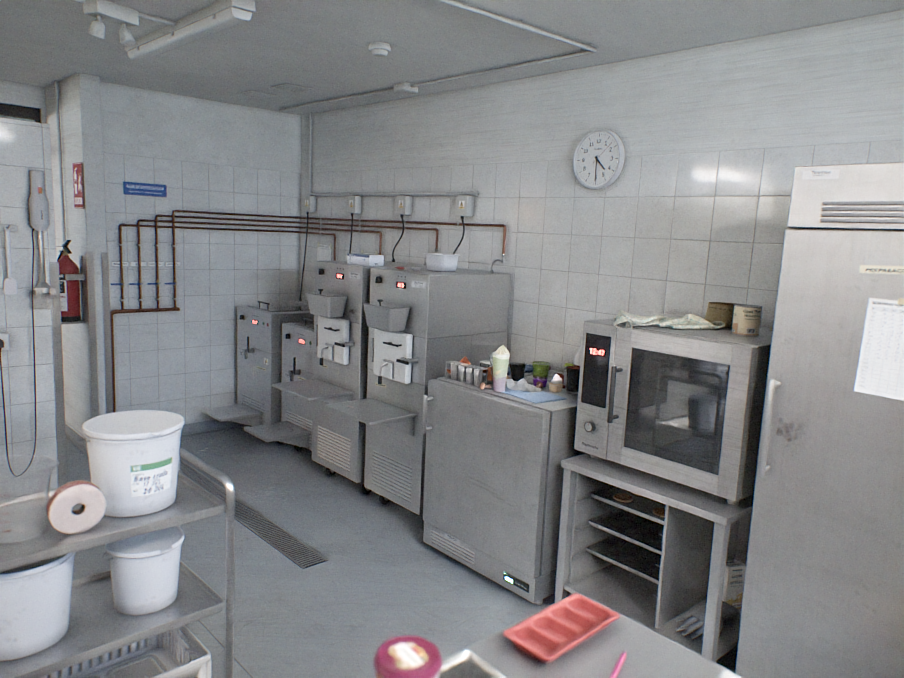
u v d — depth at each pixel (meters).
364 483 4.369
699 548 3.016
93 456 2.079
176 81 4.717
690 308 3.399
